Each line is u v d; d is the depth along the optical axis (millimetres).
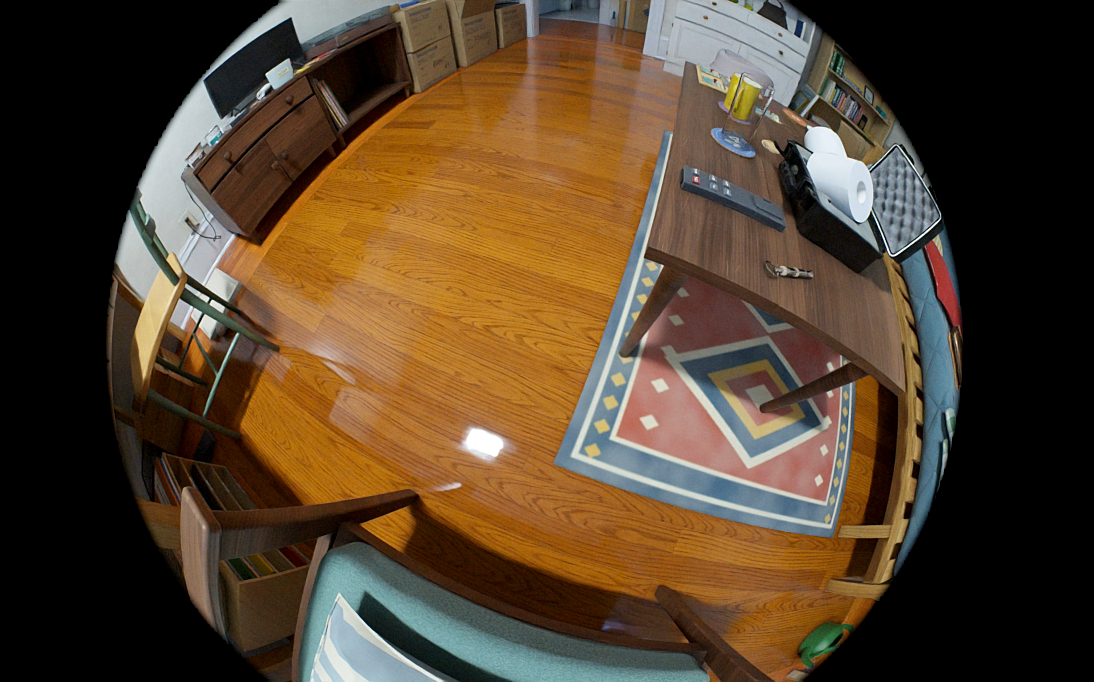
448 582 342
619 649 255
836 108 979
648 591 539
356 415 709
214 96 396
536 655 218
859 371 339
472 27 1298
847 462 591
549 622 318
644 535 594
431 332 788
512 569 575
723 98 523
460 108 1250
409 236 915
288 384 740
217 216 804
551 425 697
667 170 381
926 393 331
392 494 548
